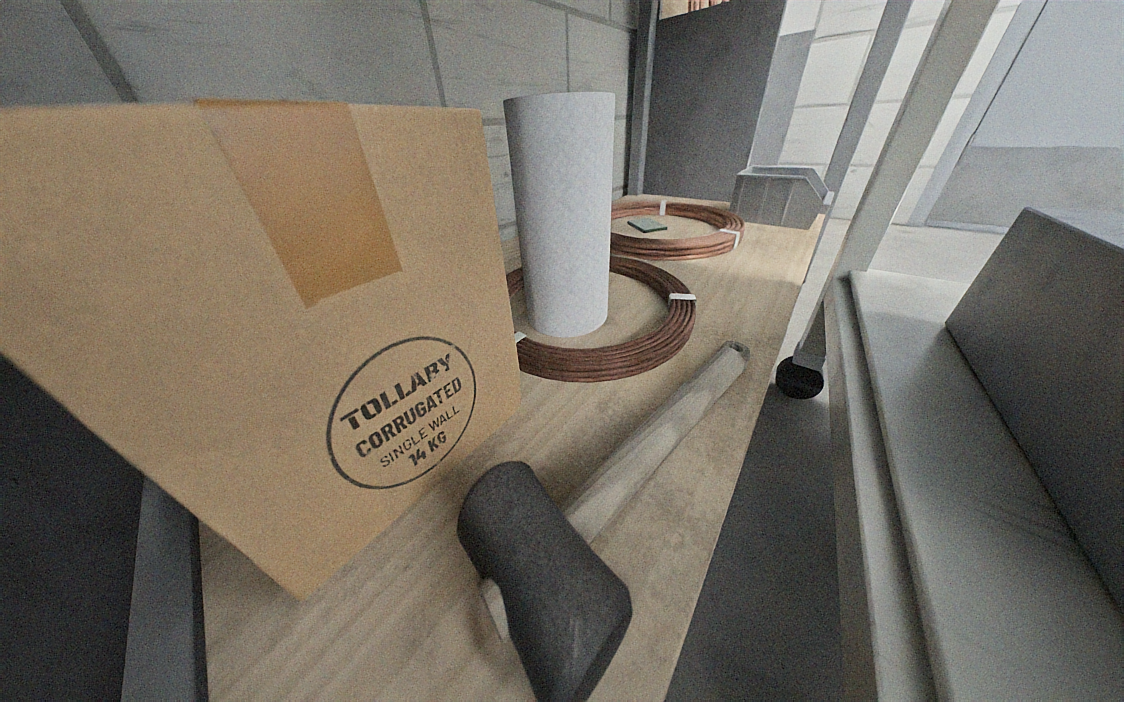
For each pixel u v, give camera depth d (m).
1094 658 0.118
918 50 1.087
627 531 0.203
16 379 0.232
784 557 0.347
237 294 0.121
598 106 0.280
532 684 0.124
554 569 0.137
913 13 1.064
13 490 0.188
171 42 0.337
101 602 0.200
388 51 0.488
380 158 0.146
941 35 0.298
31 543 0.182
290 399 0.144
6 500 0.182
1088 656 0.118
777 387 0.562
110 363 0.103
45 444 0.225
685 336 0.359
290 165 0.122
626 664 0.153
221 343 0.121
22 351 0.090
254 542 0.151
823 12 1.194
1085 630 0.124
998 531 0.154
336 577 0.190
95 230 0.094
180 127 0.100
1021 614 0.129
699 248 0.577
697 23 0.872
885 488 0.188
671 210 0.855
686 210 0.838
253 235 0.120
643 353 0.325
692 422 0.240
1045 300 0.201
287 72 0.410
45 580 0.178
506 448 0.261
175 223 0.105
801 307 0.787
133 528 0.256
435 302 0.189
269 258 0.125
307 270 0.135
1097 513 0.143
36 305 0.090
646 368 0.328
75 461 0.240
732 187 0.975
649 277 0.497
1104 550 0.137
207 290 0.114
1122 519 0.134
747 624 0.303
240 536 0.146
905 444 0.196
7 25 0.272
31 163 0.084
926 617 0.132
